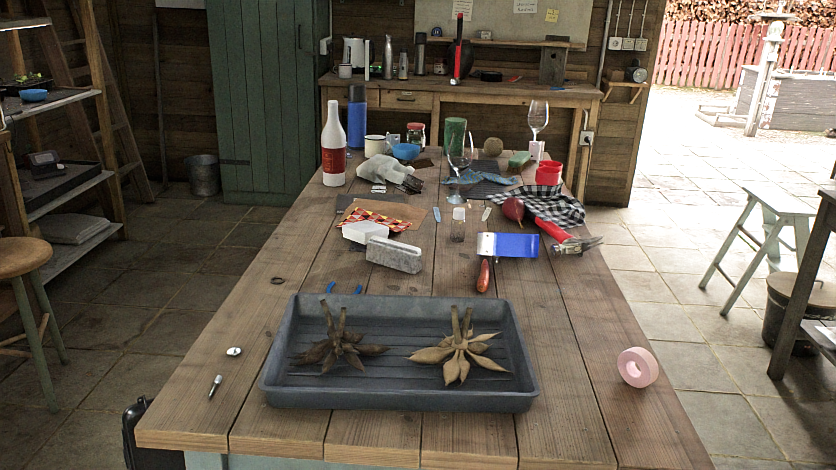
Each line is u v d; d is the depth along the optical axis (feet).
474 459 3.021
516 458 3.003
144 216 12.493
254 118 12.509
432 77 12.504
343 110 13.666
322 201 6.239
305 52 11.890
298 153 12.741
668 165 17.599
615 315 4.329
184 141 14.167
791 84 22.112
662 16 12.518
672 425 3.267
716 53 31.974
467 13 12.639
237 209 13.055
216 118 12.555
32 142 10.703
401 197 6.330
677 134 21.324
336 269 4.826
